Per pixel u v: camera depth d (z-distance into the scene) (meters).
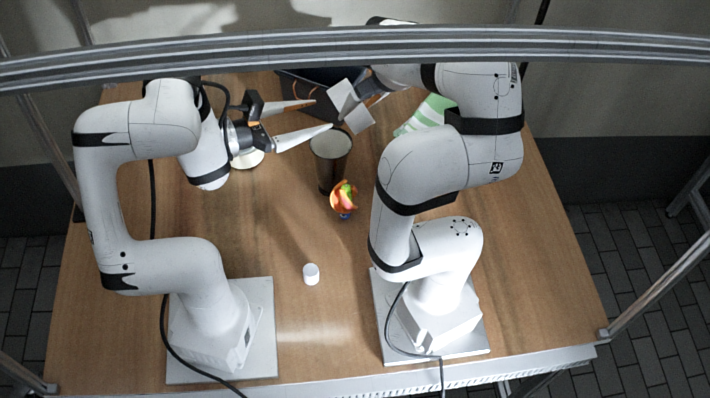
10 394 1.488
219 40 0.321
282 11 1.289
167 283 0.692
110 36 1.274
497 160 0.578
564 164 1.955
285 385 0.889
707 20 1.405
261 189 1.136
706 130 1.864
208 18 1.277
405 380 0.905
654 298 0.811
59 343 0.896
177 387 0.869
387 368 0.914
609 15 1.382
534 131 1.778
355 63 0.336
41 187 1.725
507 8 1.345
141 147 0.631
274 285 1.001
